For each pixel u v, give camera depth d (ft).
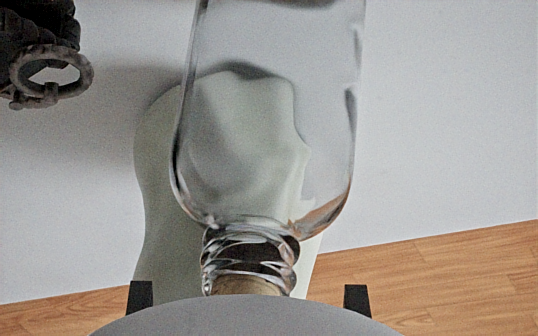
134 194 1.369
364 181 1.312
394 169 1.292
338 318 0.712
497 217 1.339
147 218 1.194
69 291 1.538
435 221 1.355
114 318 6.602
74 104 1.260
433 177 1.296
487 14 1.109
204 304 0.713
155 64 1.202
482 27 1.122
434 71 1.172
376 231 1.380
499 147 1.249
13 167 1.352
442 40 1.140
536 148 1.244
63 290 1.538
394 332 0.728
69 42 1.115
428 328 6.383
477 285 6.037
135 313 0.727
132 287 0.818
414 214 1.349
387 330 0.725
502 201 1.316
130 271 1.490
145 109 1.255
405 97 1.204
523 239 5.710
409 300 6.197
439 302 6.185
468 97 1.196
